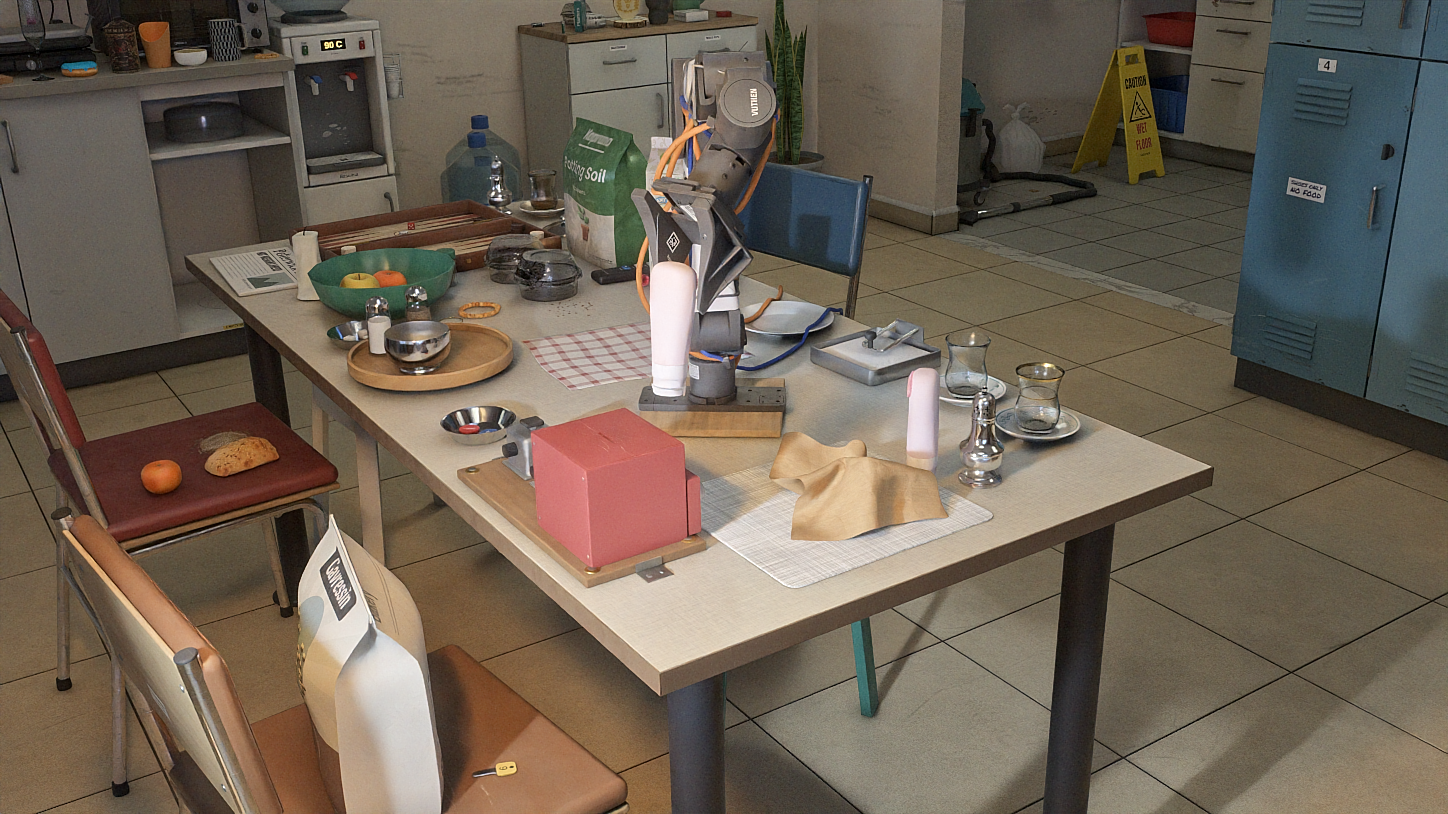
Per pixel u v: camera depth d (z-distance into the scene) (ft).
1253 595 9.431
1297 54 11.550
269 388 9.038
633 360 6.907
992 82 21.367
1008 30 21.224
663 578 4.852
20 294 12.854
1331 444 11.727
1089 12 22.056
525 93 17.030
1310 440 11.813
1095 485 5.478
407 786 4.918
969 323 14.862
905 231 18.383
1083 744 6.124
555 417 6.244
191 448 8.140
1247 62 20.534
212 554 10.288
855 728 8.108
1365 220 11.369
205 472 7.837
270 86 13.594
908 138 18.179
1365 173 11.278
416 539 10.445
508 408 6.355
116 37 12.671
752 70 4.562
